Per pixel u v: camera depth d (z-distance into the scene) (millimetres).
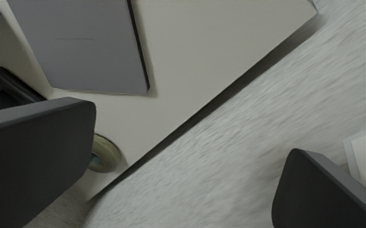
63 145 55
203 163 247
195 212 200
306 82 189
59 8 250
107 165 396
